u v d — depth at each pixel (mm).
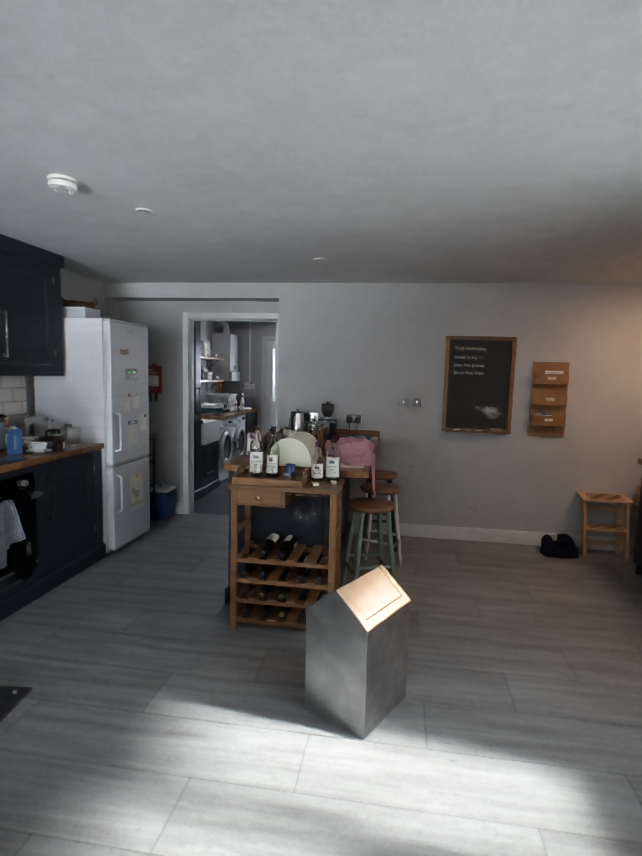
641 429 4398
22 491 3135
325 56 1340
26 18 1224
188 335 5128
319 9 1168
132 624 2997
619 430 4425
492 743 2098
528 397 4506
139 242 3360
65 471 3552
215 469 6544
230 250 3515
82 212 2743
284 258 3716
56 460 3453
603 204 2405
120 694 2350
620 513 4418
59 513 3521
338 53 1326
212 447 6405
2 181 2313
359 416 4734
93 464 3876
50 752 1985
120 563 3930
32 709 2231
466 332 4524
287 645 2811
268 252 3544
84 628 2936
